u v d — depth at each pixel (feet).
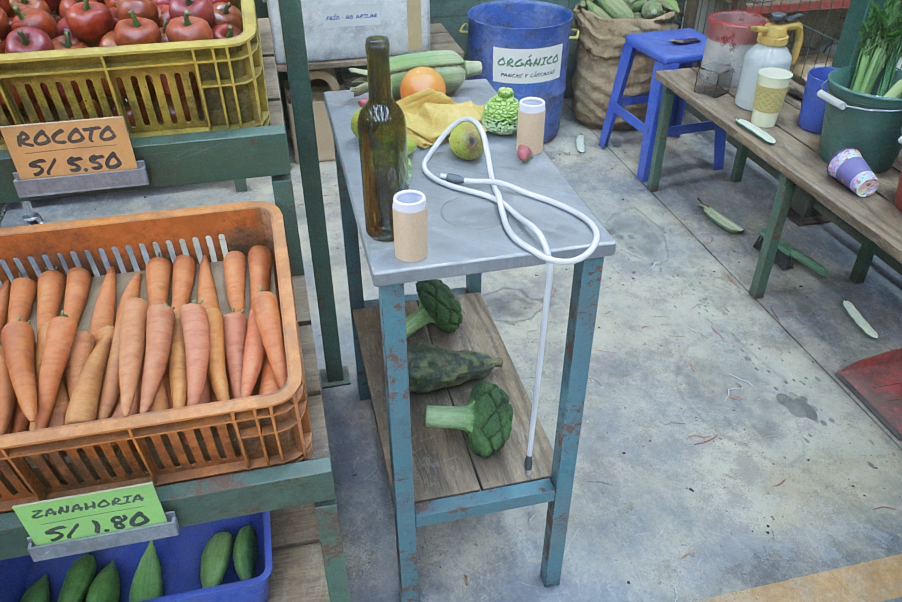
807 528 5.020
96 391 2.864
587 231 3.280
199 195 8.884
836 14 11.587
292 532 4.336
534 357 6.463
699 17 10.093
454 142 3.756
